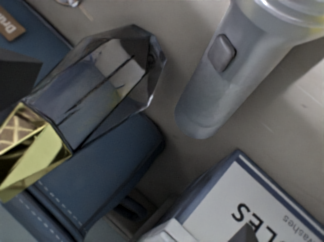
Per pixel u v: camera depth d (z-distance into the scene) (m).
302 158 0.239
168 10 0.231
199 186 0.284
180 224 0.243
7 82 0.091
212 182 0.262
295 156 0.242
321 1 0.118
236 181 0.265
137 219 0.351
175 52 0.253
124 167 0.309
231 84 0.184
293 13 0.124
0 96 0.092
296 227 0.264
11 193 0.212
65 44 0.333
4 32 0.318
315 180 0.245
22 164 0.208
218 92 0.194
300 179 0.254
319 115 0.207
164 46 0.256
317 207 0.262
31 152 0.209
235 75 0.176
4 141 0.209
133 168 0.314
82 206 0.289
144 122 0.326
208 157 0.314
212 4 0.205
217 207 0.255
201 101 0.209
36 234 0.339
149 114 0.331
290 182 0.263
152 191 0.448
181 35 0.238
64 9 0.309
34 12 0.334
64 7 0.307
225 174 0.265
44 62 0.319
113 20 0.275
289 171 0.256
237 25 0.152
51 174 0.291
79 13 0.298
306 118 0.215
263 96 0.226
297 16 0.125
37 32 0.329
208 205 0.254
